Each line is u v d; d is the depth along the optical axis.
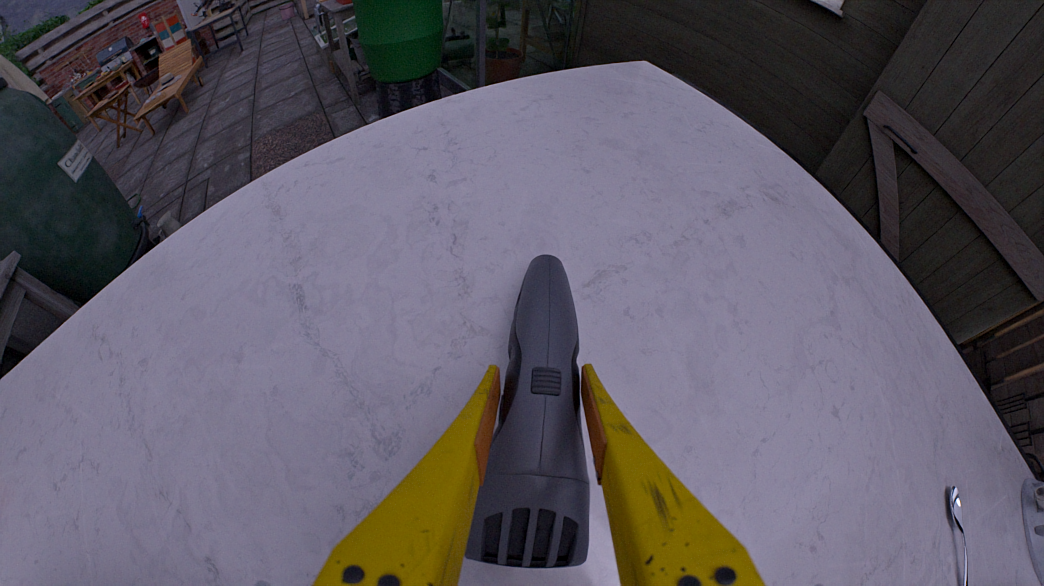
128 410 0.132
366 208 0.247
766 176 0.324
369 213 0.244
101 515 0.085
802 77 0.771
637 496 0.066
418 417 0.169
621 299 0.217
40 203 0.367
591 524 0.144
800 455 0.159
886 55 0.471
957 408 0.164
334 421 0.162
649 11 1.128
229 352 0.173
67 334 0.145
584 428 0.172
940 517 0.109
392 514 0.061
